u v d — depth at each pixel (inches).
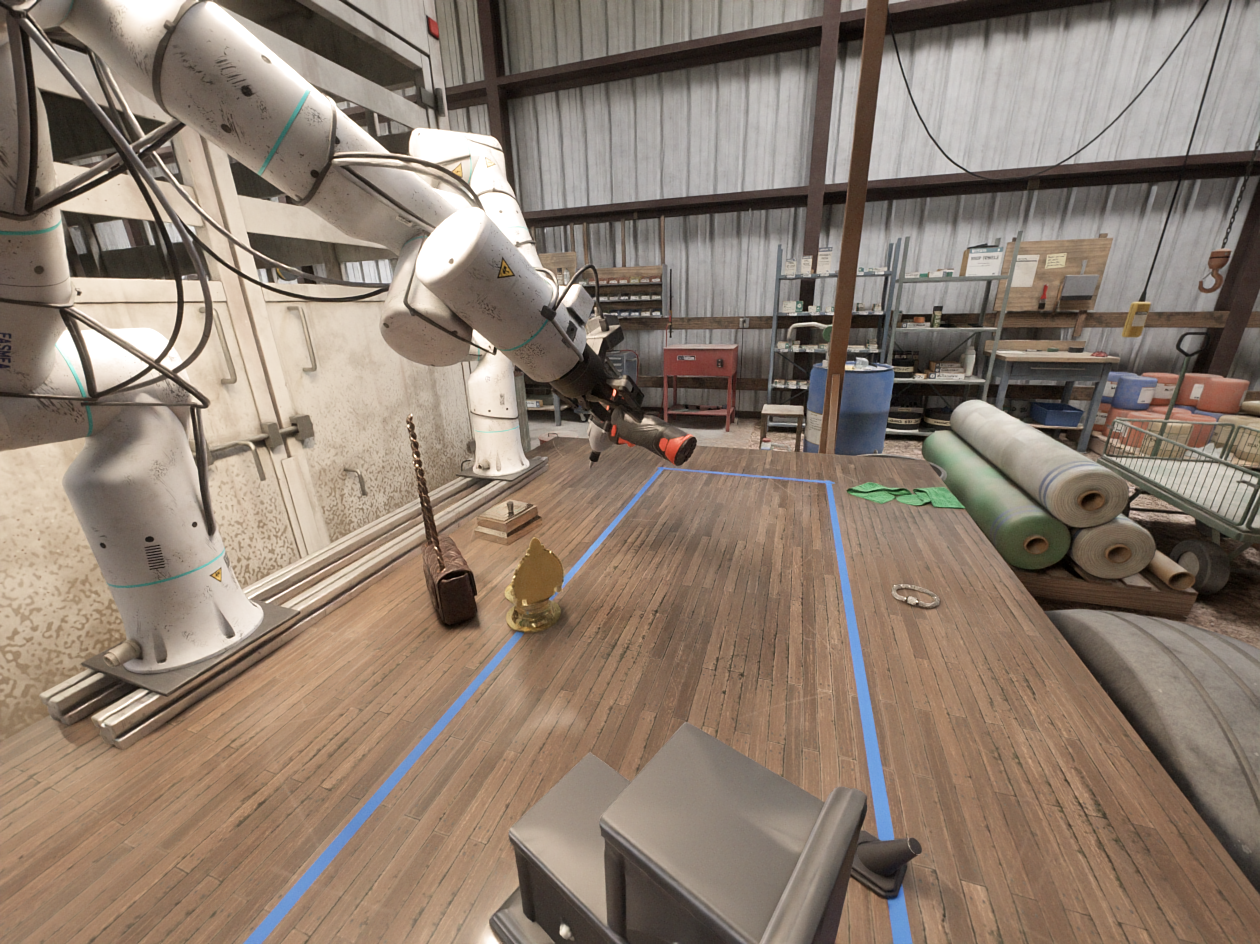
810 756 21.20
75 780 20.72
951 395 201.32
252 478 54.26
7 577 37.04
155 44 15.21
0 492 36.36
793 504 47.77
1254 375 175.55
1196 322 169.46
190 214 46.45
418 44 70.43
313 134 18.28
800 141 195.02
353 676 26.55
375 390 69.48
